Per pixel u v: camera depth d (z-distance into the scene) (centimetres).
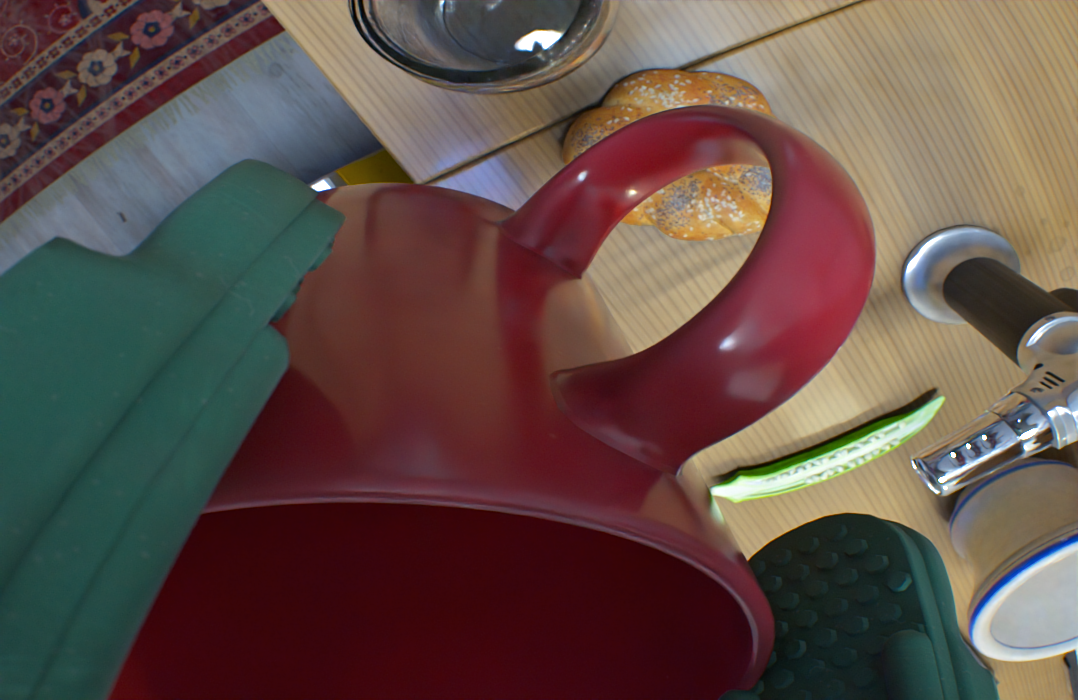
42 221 132.2
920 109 31.4
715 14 30.3
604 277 36.5
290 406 6.6
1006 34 29.2
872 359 37.6
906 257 34.9
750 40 30.8
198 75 117.3
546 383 7.9
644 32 30.9
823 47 30.5
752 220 32.1
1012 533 33.8
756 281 6.8
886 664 6.9
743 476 40.0
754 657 7.8
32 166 126.2
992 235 33.4
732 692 8.1
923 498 41.6
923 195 33.4
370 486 5.7
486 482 5.9
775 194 7.4
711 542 6.7
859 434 38.8
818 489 41.6
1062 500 34.0
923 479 24.4
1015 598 36.3
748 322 6.8
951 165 32.6
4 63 116.2
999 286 29.1
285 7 31.0
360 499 5.7
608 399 7.3
